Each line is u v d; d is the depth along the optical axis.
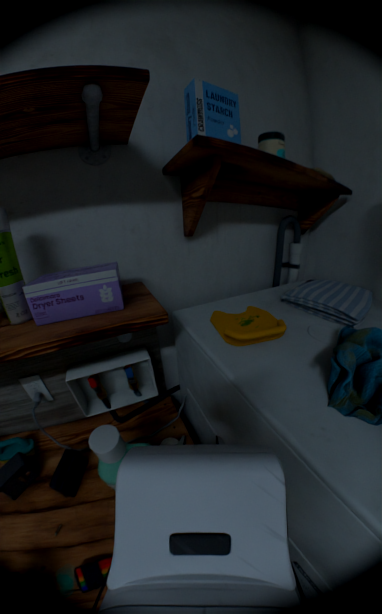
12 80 0.089
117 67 0.134
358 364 0.211
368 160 0.406
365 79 0.254
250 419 0.239
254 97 0.405
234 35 0.277
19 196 0.298
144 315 0.301
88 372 0.454
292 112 0.473
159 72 0.292
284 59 0.360
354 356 0.196
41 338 0.243
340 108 0.393
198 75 0.325
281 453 0.183
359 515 0.080
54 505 0.292
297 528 0.154
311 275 0.785
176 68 0.298
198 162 0.339
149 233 0.464
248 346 0.334
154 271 0.509
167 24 0.216
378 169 0.389
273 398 0.222
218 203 0.510
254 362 0.292
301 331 0.363
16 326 0.282
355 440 0.143
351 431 0.155
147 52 0.252
